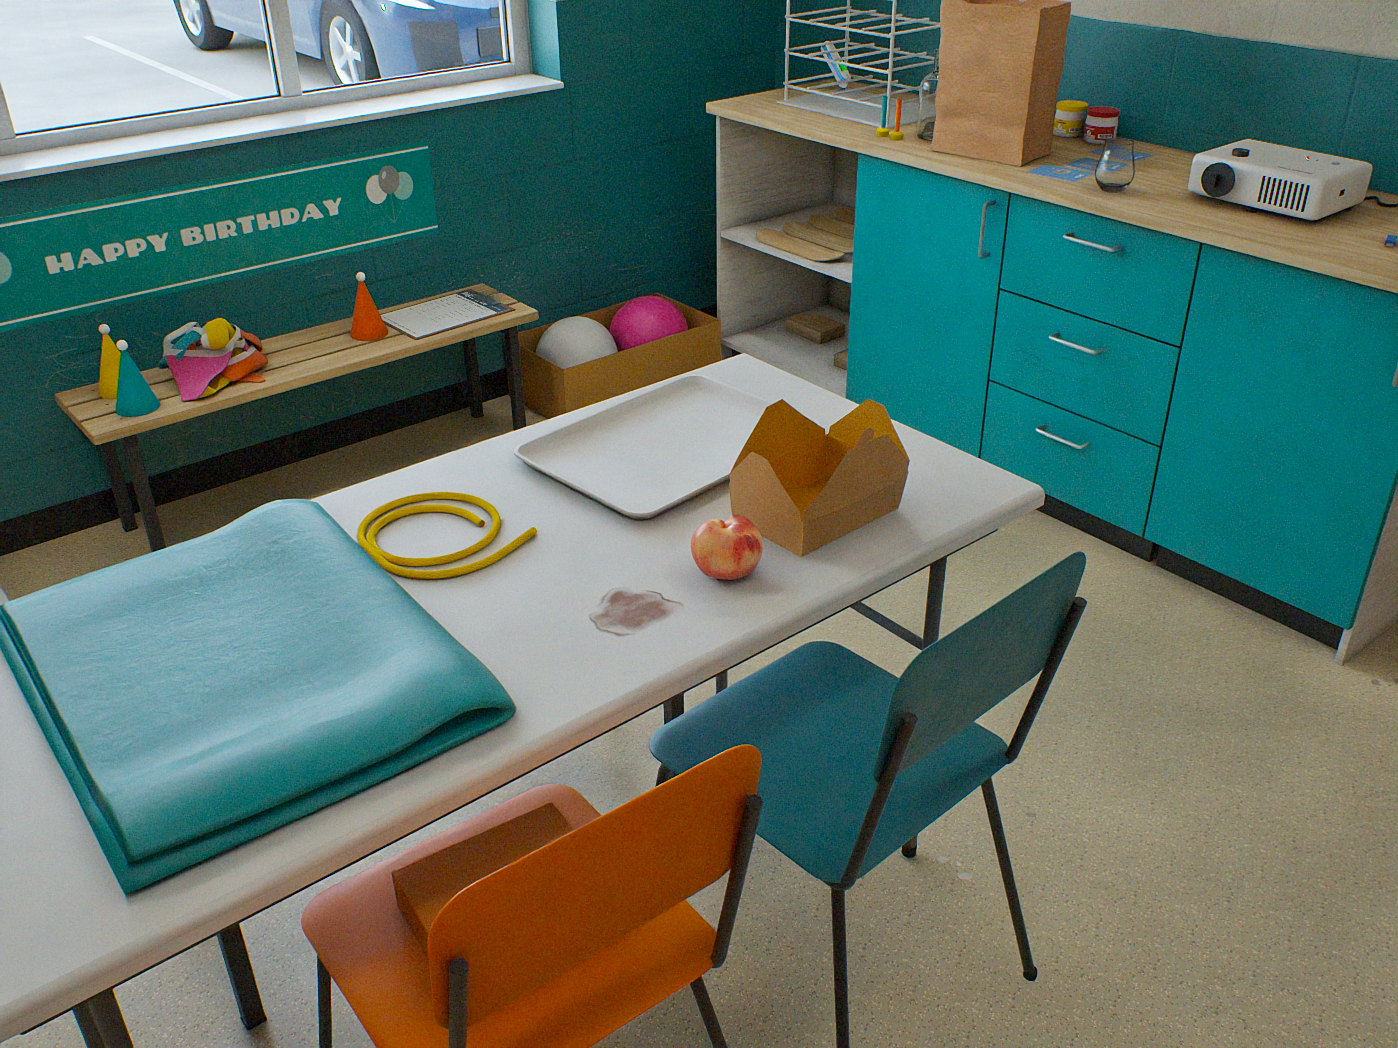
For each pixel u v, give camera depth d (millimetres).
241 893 1203
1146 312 2762
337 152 3295
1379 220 2608
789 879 2186
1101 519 3136
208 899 1191
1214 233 2555
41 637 1527
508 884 1113
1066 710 2579
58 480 3160
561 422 2083
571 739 1410
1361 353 2424
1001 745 1811
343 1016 1949
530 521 1801
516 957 1183
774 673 1959
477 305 3503
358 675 1449
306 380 3109
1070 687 2645
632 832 1194
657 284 4175
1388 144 2749
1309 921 2095
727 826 1306
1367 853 2227
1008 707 2589
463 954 1126
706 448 1989
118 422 2880
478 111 3510
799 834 1658
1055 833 2277
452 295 3575
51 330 3012
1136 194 2789
